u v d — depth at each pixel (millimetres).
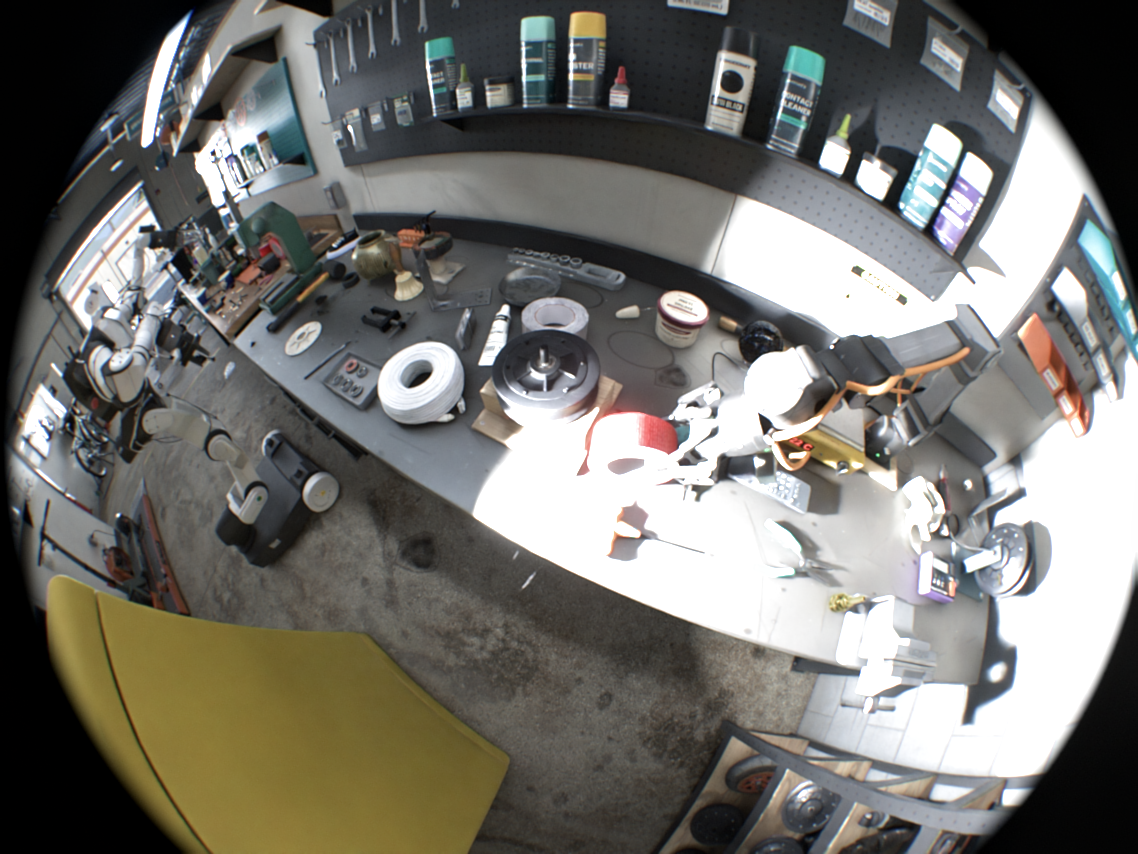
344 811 242
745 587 446
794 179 416
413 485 1454
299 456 1294
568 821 733
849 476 540
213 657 313
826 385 240
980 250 252
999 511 453
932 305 422
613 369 646
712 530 493
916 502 468
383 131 609
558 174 645
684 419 442
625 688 1059
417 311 734
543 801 787
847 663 353
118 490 1122
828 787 327
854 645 367
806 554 468
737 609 430
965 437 539
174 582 935
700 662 1103
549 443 549
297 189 928
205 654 296
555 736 951
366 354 665
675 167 513
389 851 205
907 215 284
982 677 253
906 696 501
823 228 460
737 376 651
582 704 1025
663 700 1029
